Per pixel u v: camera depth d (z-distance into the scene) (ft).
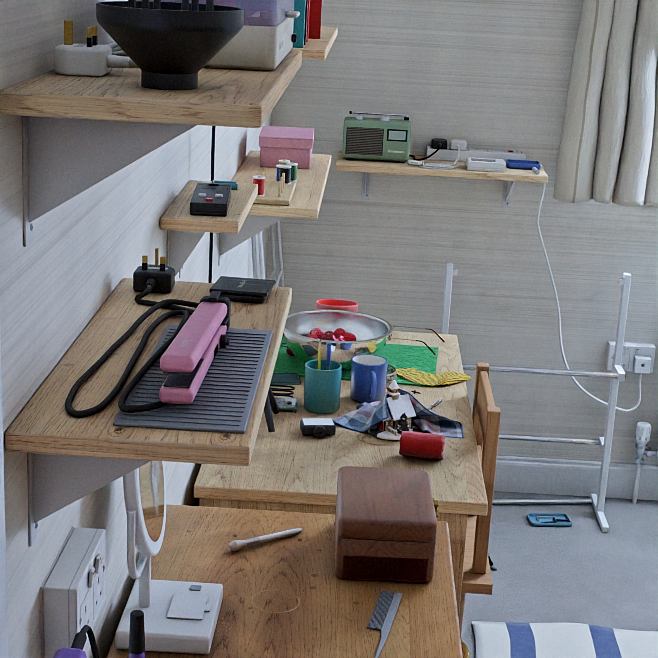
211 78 4.119
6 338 3.822
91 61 3.977
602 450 13.789
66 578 4.485
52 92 3.582
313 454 8.703
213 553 6.370
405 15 13.078
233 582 6.096
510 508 14.001
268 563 6.298
